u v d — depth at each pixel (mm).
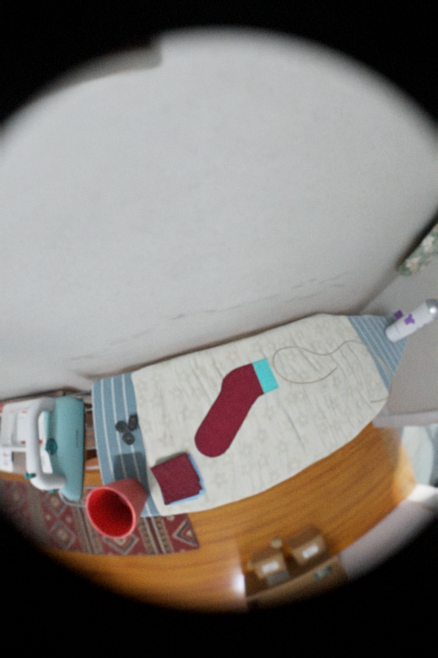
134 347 405
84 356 360
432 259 427
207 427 325
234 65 55
